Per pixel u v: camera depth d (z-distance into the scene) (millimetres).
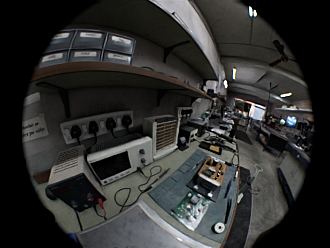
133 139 328
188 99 806
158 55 382
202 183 264
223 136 606
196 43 284
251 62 1091
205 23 575
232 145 604
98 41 94
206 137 720
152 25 173
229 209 148
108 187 215
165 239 67
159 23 163
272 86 1506
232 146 587
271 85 1505
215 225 108
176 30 206
